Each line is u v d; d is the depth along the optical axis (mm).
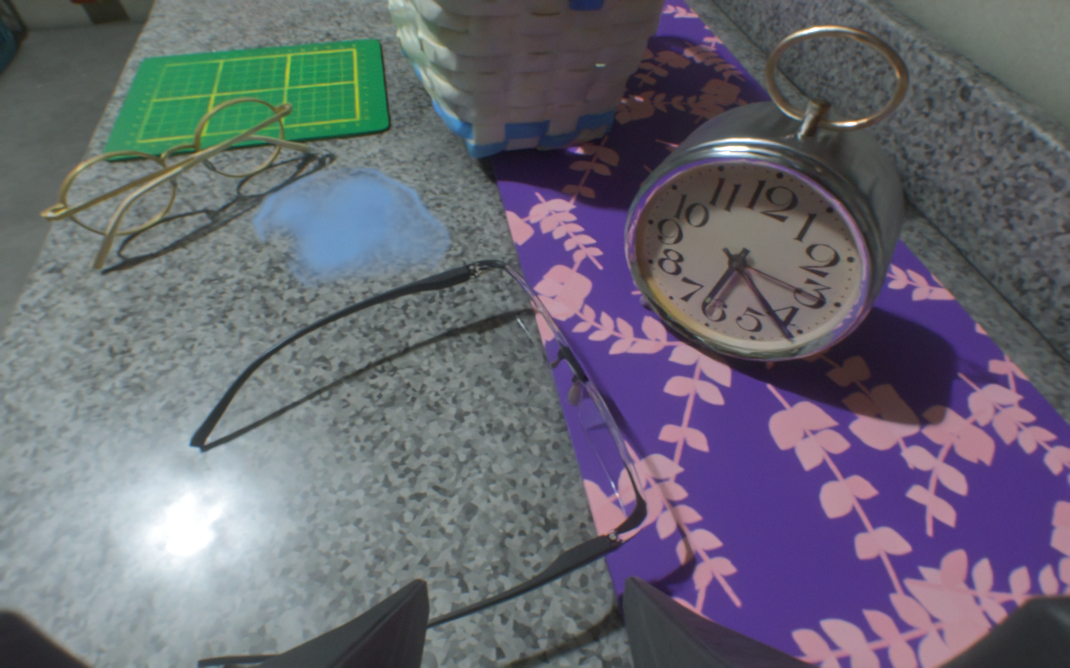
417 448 222
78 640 178
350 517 204
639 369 243
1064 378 248
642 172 330
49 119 1836
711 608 184
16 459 216
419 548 198
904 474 215
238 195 316
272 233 297
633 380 239
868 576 192
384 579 191
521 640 181
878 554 196
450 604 187
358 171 331
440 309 266
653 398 234
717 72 406
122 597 186
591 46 274
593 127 326
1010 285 272
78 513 203
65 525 201
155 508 205
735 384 239
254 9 464
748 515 204
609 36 276
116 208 307
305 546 198
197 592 188
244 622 182
